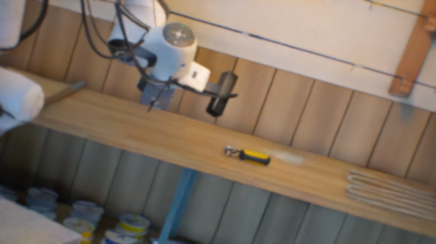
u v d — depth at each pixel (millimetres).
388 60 2993
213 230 3200
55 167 3204
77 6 3056
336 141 3077
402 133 3047
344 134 3068
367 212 2805
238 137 3049
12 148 3203
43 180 3220
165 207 3198
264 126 3090
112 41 2653
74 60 3102
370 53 2993
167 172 3165
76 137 3169
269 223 3173
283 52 3022
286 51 3020
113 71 3097
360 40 2986
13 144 3199
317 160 3035
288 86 3048
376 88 3019
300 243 3179
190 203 3185
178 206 2882
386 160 3075
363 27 2975
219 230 3198
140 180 3183
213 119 3102
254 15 3002
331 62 3014
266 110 3075
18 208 2727
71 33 3080
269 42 3019
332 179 2928
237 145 2988
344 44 2995
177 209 3165
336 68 3017
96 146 3169
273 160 2950
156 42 2626
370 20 2967
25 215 2701
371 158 3078
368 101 3032
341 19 2976
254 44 3026
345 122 3058
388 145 3062
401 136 3049
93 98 3051
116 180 3192
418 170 3072
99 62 3095
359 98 3033
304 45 3009
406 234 3131
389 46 2981
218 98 2761
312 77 3033
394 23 2962
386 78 3008
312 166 2982
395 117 3036
